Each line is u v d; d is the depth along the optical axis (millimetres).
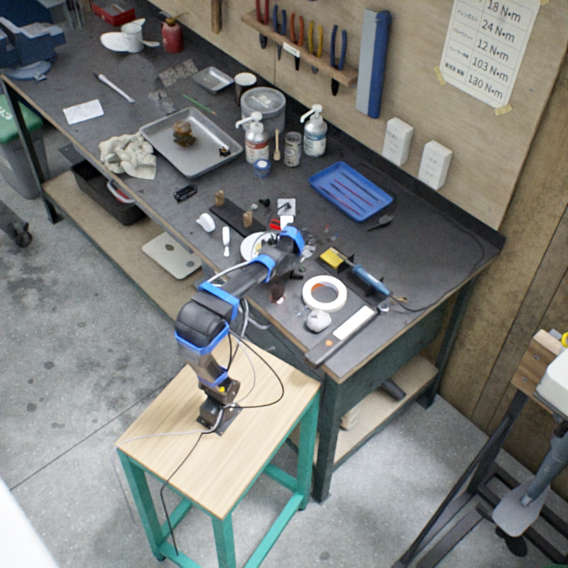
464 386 2439
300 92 2225
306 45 2050
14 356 2682
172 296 2622
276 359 1775
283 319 1755
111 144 2160
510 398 2273
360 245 1936
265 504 2305
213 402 1586
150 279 2677
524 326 2043
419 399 2579
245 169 2146
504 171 1743
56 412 2523
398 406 2320
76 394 2573
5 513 228
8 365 2655
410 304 1795
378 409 2311
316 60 1998
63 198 2974
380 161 2133
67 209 2929
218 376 1479
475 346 2272
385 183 2114
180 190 2051
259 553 2066
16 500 2305
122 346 2721
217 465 1578
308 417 1816
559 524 2253
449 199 1946
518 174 1720
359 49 1919
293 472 2381
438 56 1720
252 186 2094
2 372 2633
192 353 1349
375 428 2499
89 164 3008
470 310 2196
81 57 2544
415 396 2369
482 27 1580
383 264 1889
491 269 2026
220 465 1578
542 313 1959
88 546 2209
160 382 2613
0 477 2358
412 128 1907
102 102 2363
